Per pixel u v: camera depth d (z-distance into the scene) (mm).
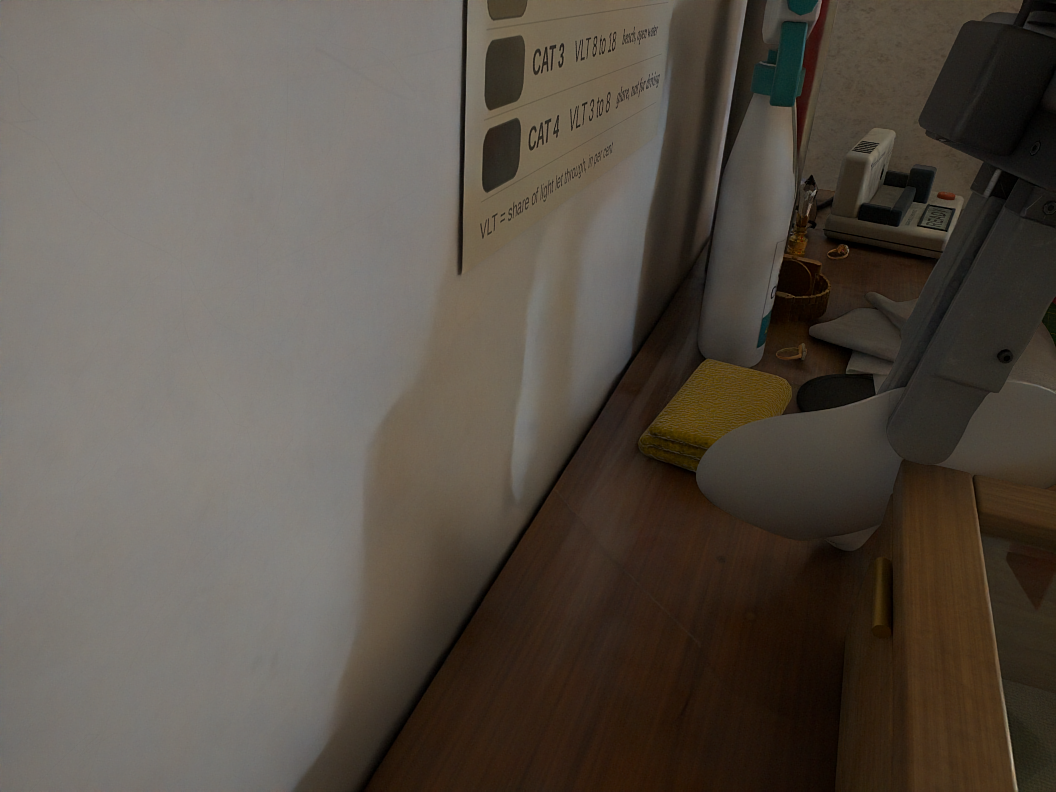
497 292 337
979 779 206
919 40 1027
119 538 168
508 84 298
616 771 316
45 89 131
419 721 332
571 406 493
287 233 198
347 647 277
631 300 590
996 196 296
